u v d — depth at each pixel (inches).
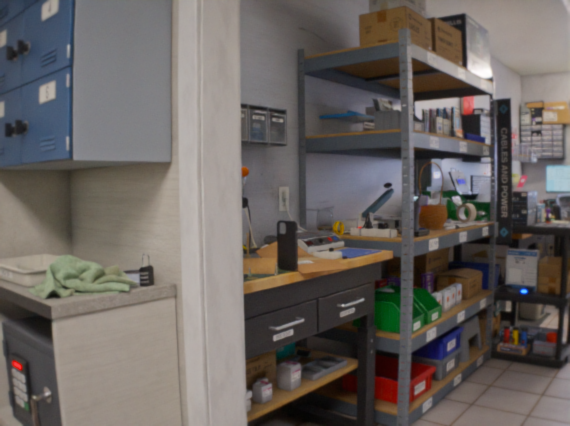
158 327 50.33
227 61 50.19
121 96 46.33
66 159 43.95
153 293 49.53
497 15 144.73
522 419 91.01
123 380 47.19
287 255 67.70
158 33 49.12
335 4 110.60
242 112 83.83
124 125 46.73
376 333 92.62
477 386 109.20
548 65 204.87
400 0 90.43
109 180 59.16
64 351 42.53
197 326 49.19
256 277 63.26
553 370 114.98
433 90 132.52
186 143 48.77
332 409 99.79
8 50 48.96
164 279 53.18
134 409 48.13
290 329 68.06
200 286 48.77
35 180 61.89
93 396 44.68
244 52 89.59
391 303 92.51
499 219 123.92
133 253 56.65
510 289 125.40
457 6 138.94
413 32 90.97
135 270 54.46
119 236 58.34
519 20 147.97
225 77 50.07
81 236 64.31
